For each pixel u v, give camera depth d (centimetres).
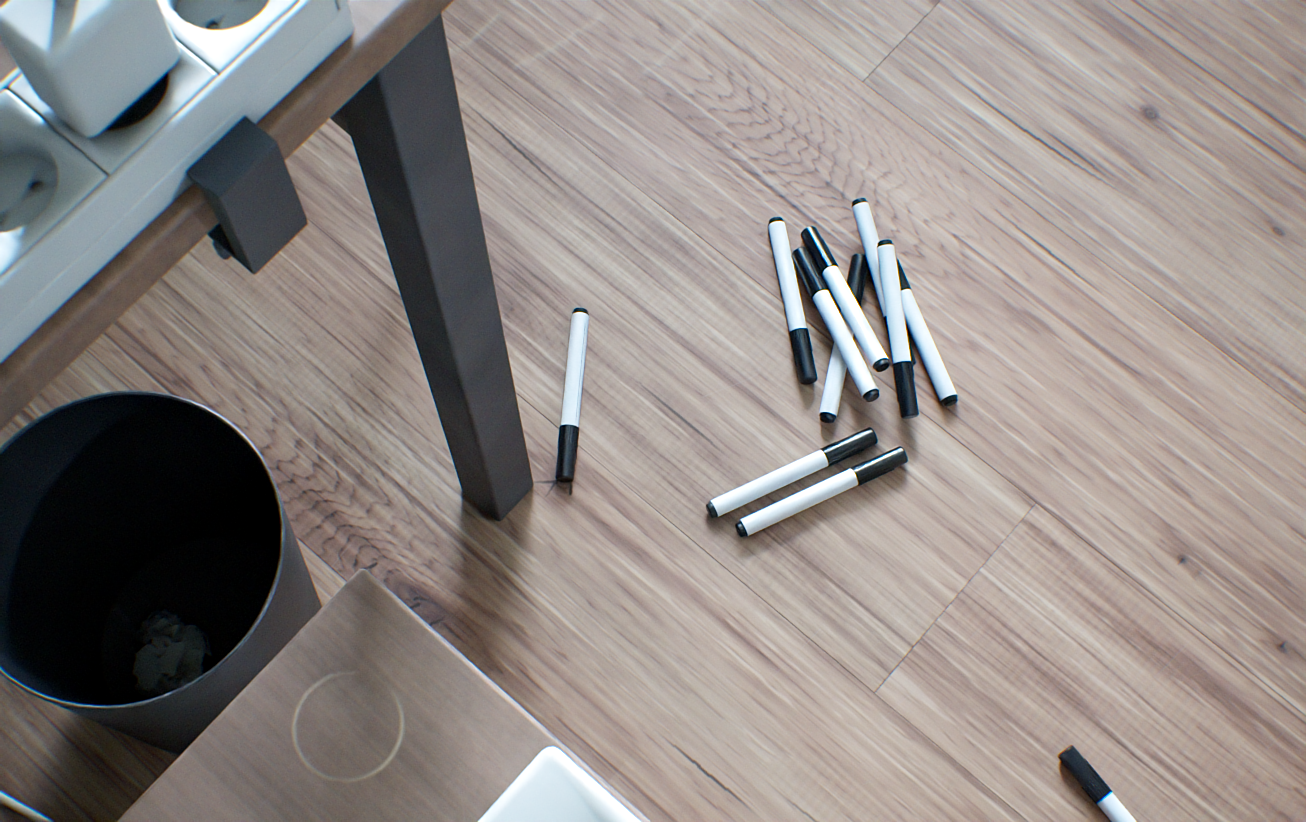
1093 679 138.1
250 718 88.5
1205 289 148.2
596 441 143.9
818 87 153.9
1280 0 156.8
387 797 87.4
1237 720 137.1
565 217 150.0
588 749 136.2
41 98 64.1
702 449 143.7
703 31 155.6
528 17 156.0
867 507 142.3
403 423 144.3
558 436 143.2
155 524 136.1
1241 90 154.0
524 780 82.7
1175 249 149.3
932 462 143.5
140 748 136.1
